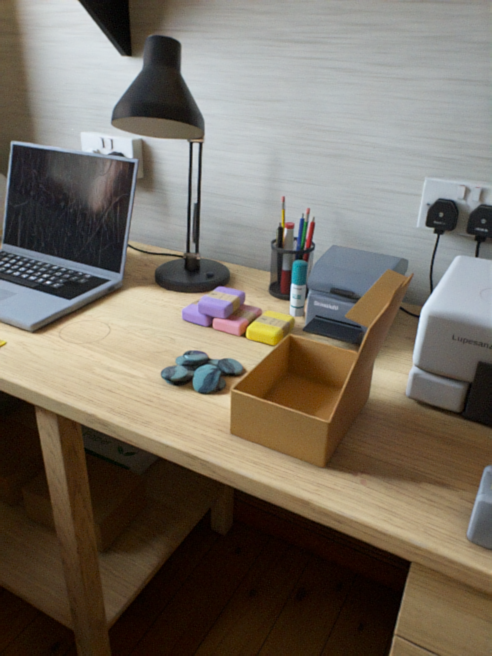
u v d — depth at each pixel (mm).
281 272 1049
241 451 661
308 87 1004
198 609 1295
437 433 701
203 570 1389
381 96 951
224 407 738
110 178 1056
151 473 1434
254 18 1003
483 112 887
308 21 961
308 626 1265
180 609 1294
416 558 555
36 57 1273
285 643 1228
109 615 1082
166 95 762
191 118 777
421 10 874
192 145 1051
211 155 1154
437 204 921
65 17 1194
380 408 746
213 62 1073
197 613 1286
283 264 1015
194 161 1179
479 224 901
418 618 612
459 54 872
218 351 869
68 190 1105
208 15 1042
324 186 1062
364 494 604
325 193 1066
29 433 1424
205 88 1102
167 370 787
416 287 1052
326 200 1071
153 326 937
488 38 846
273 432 653
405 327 959
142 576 1162
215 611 1291
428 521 572
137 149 1217
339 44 951
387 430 704
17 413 1643
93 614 1008
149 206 1283
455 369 704
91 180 1077
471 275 786
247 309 954
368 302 589
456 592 573
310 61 985
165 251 1262
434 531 561
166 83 771
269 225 1152
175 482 1408
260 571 1391
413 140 954
